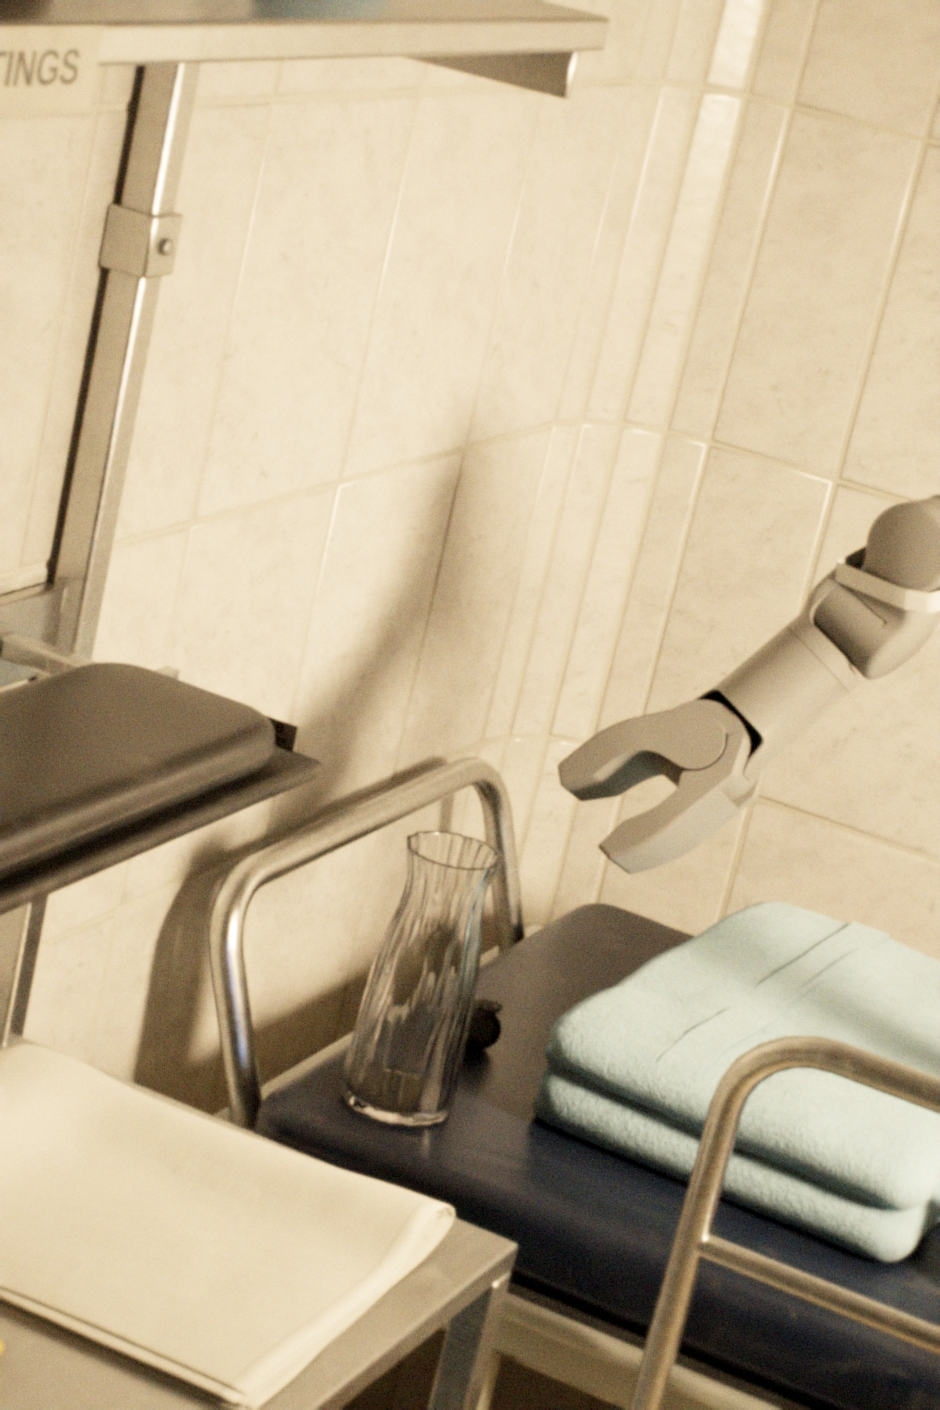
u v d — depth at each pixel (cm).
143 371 189.4
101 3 132.6
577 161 243.6
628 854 210.6
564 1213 207.5
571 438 260.2
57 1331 170.6
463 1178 210.0
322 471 222.4
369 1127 214.6
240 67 193.3
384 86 211.0
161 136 182.9
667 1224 208.8
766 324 257.8
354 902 254.2
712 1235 208.5
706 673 266.9
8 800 146.6
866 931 244.8
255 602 220.1
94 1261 177.3
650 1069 213.9
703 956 234.5
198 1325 172.5
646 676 269.5
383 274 220.7
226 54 136.3
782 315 257.0
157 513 203.1
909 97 248.2
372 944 260.7
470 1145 214.6
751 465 261.0
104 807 150.5
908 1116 212.8
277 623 224.4
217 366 203.6
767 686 210.4
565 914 259.8
